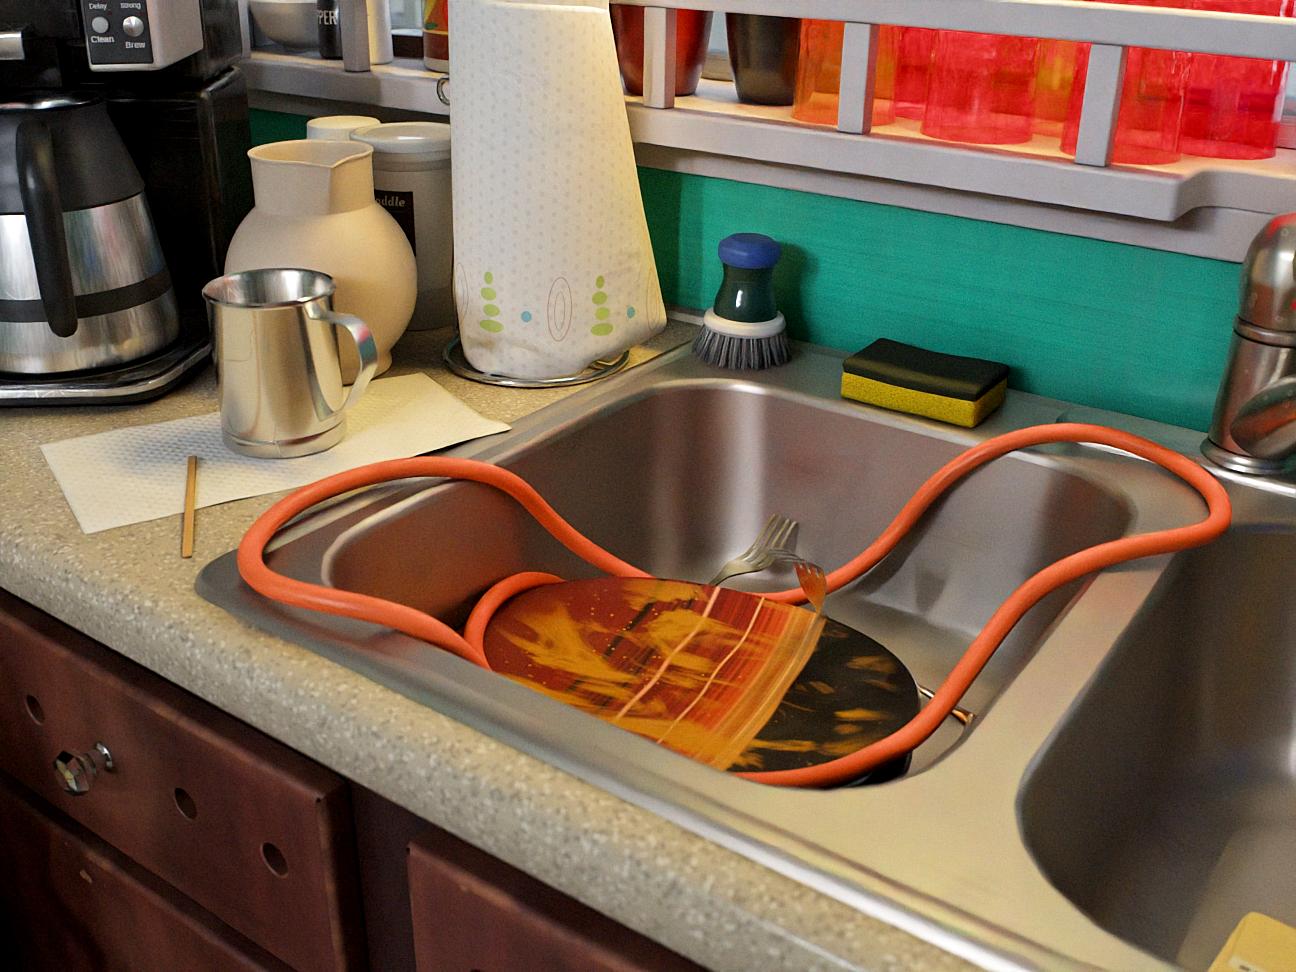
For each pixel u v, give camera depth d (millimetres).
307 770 682
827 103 1020
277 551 714
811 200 1019
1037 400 945
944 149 855
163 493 786
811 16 879
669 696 776
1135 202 794
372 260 917
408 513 775
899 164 876
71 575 701
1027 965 443
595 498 933
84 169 879
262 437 827
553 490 890
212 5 1001
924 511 919
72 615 708
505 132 900
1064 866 628
